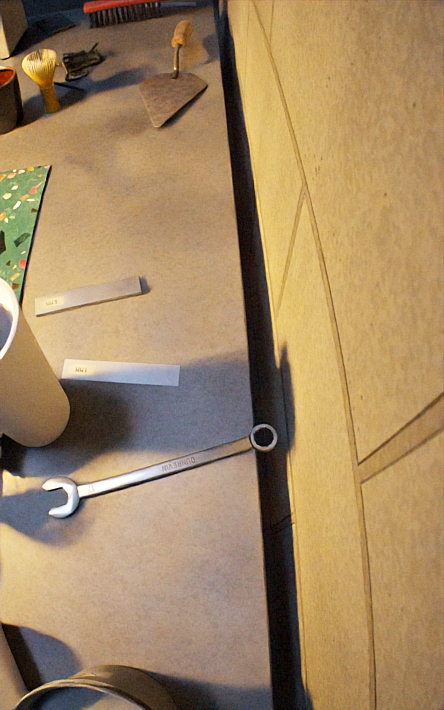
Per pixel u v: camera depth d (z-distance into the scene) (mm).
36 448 433
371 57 162
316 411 320
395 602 168
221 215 557
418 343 155
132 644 357
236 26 692
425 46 117
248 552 397
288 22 301
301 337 363
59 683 247
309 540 348
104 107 659
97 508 411
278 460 511
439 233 133
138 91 678
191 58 727
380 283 189
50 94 627
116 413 451
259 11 430
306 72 271
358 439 227
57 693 261
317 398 316
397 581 168
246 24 554
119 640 358
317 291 302
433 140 127
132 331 489
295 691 392
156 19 811
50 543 394
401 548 167
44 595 372
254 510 413
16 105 609
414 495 158
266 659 353
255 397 742
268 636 363
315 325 314
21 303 502
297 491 399
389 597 175
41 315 493
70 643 353
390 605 173
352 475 237
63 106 665
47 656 346
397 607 165
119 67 716
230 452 430
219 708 331
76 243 538
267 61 417
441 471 137
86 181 584
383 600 182
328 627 278
